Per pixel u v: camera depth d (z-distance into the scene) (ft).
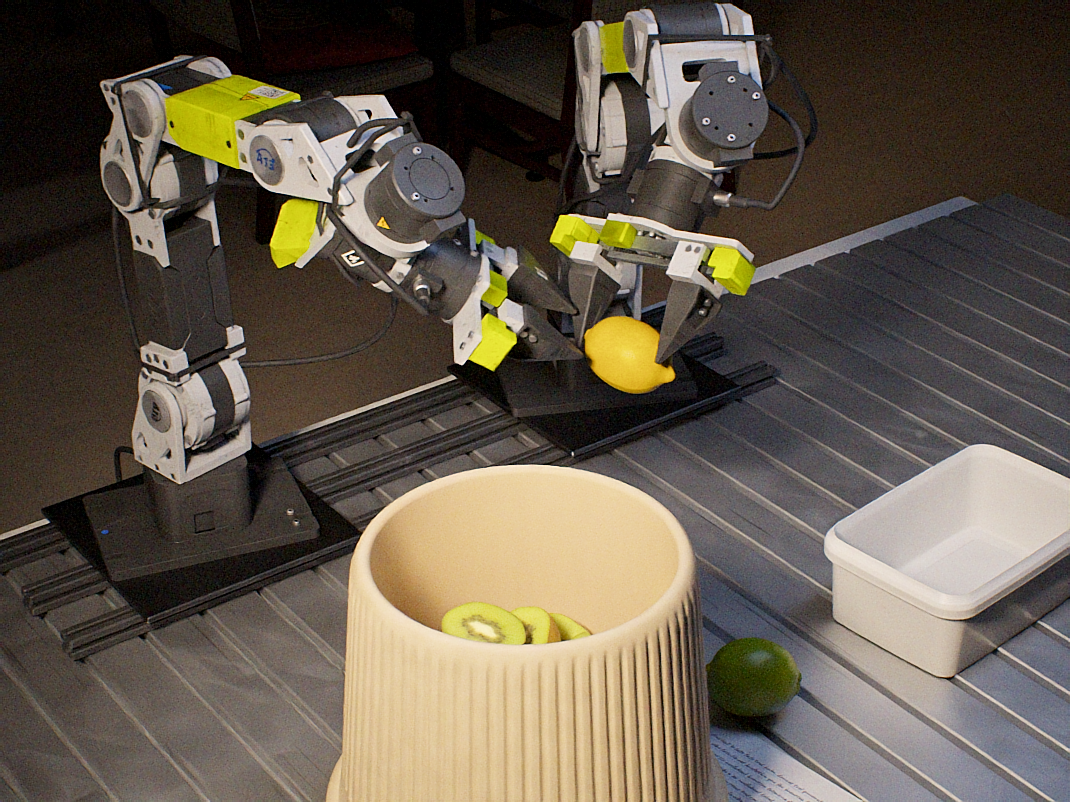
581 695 3.995
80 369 12.576
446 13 15.285
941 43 17.668
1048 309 6.977
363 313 13.214
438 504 4.514
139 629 5.347
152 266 5.172
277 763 4.898
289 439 6.118
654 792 4.204
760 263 13.821
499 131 15.302
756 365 6.502
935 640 5.114
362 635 4.163
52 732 5.009
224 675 5.205
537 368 6.395
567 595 4.730
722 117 4.668
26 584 5.573
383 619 4.070
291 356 12.702
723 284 4.766
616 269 5.011
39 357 12.719
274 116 4.617
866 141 15.718
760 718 5.032
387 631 4.060
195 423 5.336
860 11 18.440
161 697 5.128
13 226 14.463
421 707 4.058
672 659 4.126
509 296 4.901
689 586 4.163
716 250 4.764
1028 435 6.231
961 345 6.752
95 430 11.914
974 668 5.203
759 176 15.135
